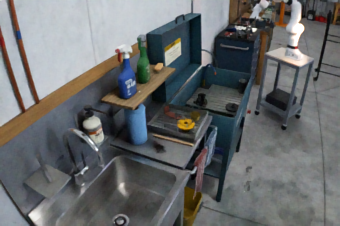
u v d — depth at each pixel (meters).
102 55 1.204
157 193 1.310
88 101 1.153
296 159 2.422
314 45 5.830
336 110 3.181
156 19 1.615
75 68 1.053
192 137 1.363
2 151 0.758
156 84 1.350
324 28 7.677
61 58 0.963
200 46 2.209
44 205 0.971
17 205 0.847
